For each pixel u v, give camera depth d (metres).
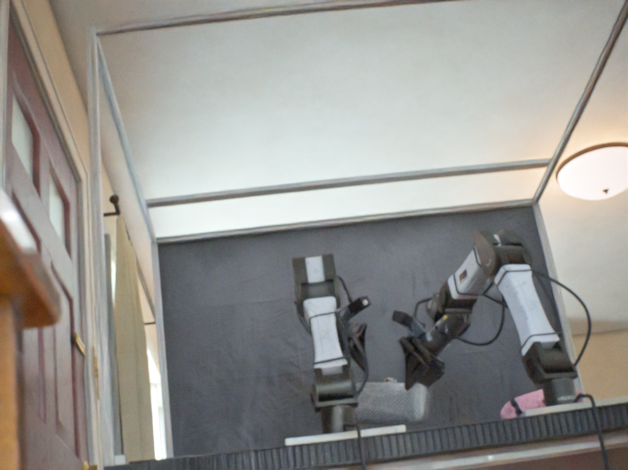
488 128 3.661
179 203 2.766
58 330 2.445
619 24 2.100
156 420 4.821
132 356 3.223
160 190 3.873
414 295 2.876
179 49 3.019
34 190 2.305
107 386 1.673
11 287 0.552
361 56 3.150
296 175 3.872
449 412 2.729
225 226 4.238
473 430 1.586
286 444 1.633
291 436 2.738
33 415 2.038
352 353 2.197
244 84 3.239
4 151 1.947
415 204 4.219
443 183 4.057
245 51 3.065
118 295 3.296
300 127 3.534
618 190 3.987
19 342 0.583
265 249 2.964
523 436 1.575
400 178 2.757
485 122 3.617
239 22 2.921
